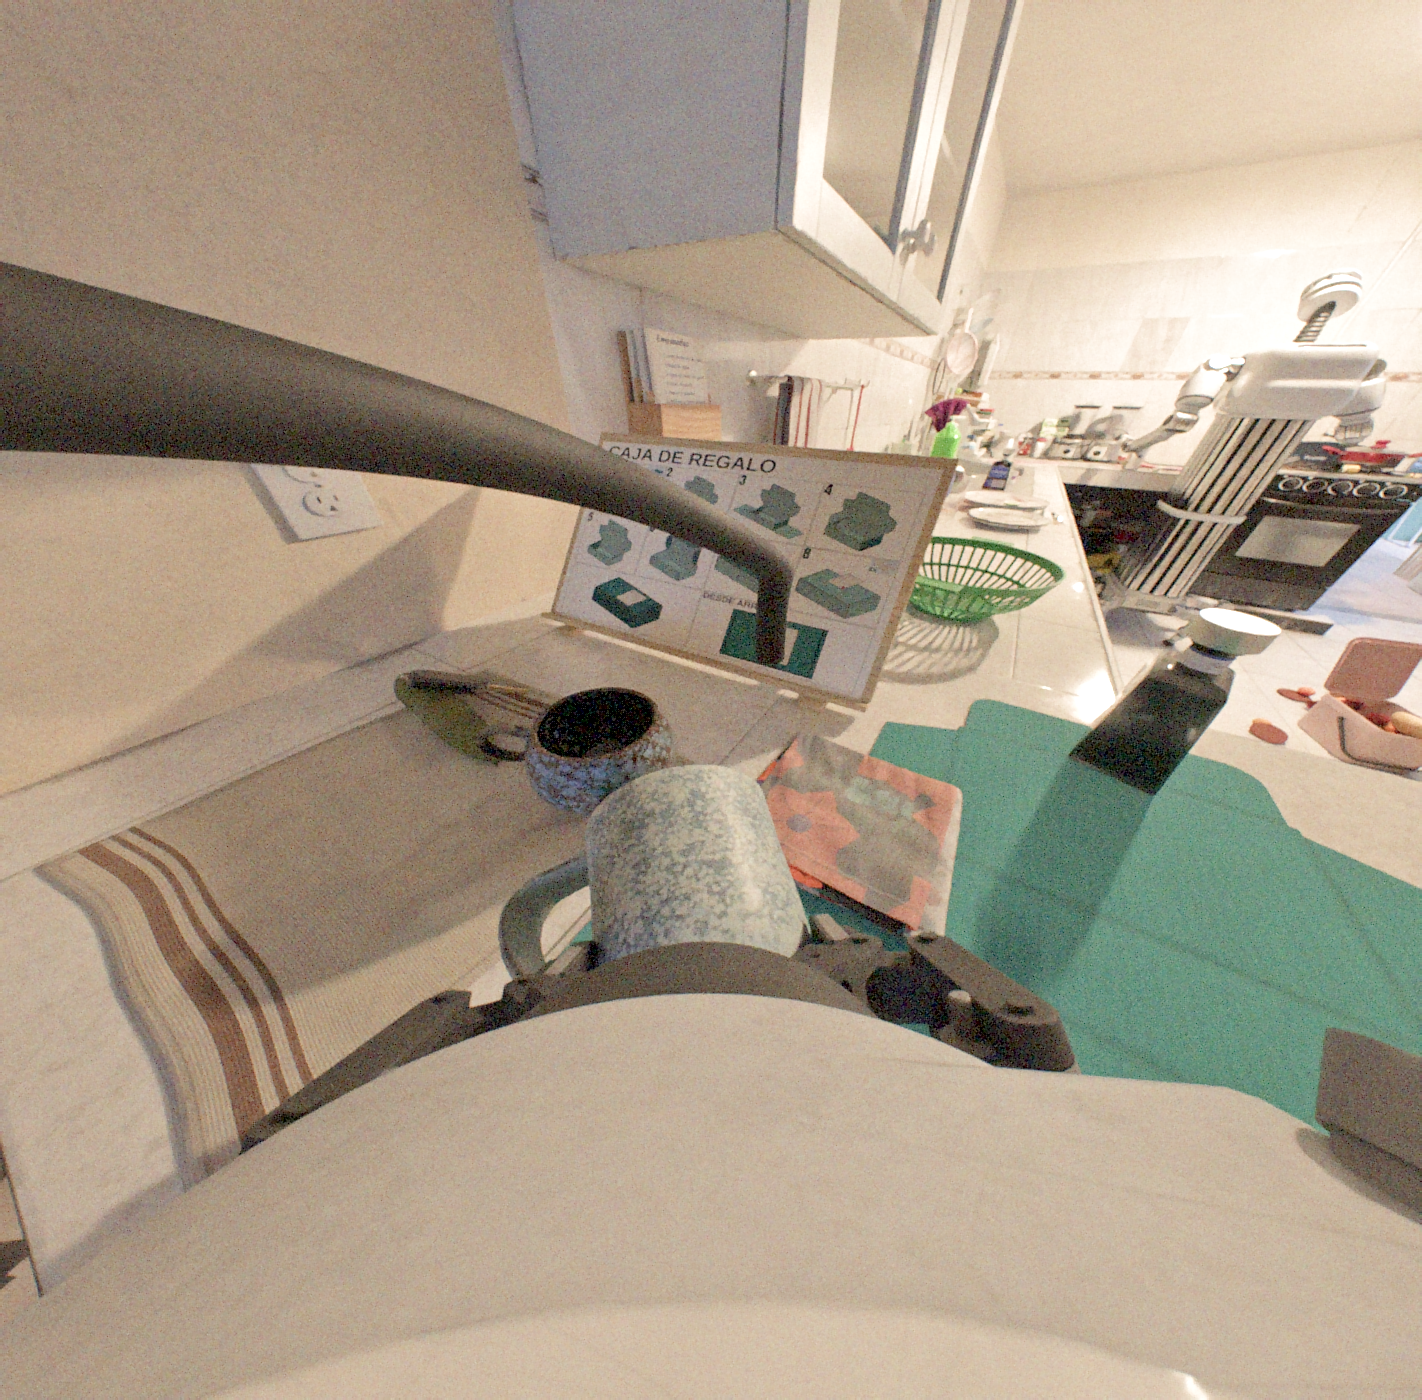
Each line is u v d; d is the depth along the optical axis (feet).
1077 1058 0.674
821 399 3.547
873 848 0.956
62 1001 0.705
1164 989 0.758
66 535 1.004
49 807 1.023
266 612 1.339
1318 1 3.957
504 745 1.244
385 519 1.517
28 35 0.796
